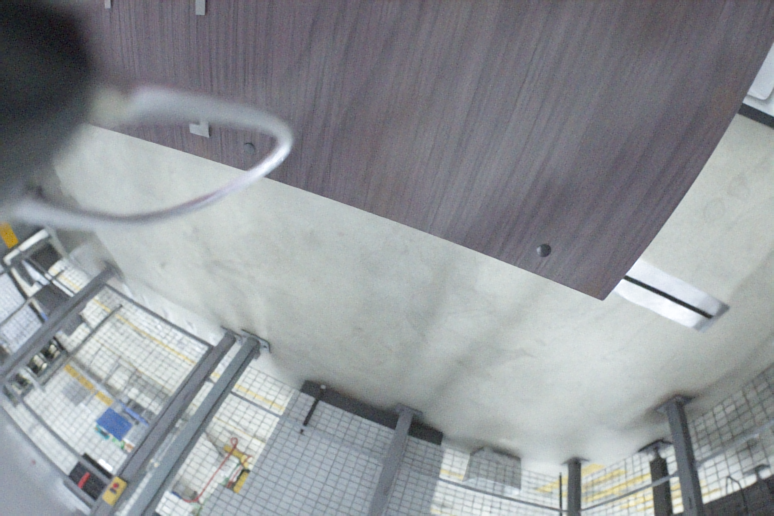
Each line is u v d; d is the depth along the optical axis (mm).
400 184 201
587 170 158
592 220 174
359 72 166
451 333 1217
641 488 1028
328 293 1294
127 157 1202
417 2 136
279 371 1878
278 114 196
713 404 1008
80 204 1585
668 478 920
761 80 110
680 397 1036
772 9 74
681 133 127
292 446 1517
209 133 220
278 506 1223
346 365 1584
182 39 179
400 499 1418
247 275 1399
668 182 144
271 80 183
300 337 1560
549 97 144
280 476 1395
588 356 1075
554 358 1133
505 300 1045
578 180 163
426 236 995
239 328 1719
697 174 135
